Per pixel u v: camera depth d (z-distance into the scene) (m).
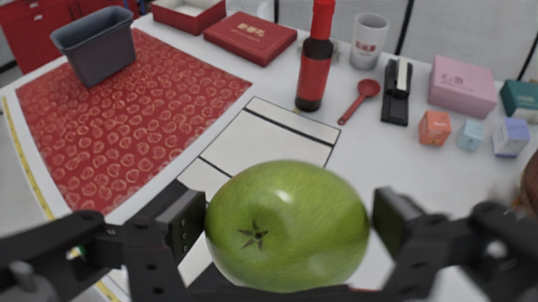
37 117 0.434
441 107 0.414
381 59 0.603
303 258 0.055
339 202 0.073
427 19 1.425
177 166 0.368
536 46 0.887
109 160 0.366
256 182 0.084
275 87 0.549
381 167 0.329
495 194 0.185
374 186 0.300
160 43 0.739
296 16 2.076
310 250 0.057
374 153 0.358
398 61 0.505
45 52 1.723
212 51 0.694
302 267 0.053
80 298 0.362
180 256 0.060
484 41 1.186
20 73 1.786
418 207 0.057
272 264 0.056
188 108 0.498
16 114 0.428
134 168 0.357
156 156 0.385
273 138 0.417
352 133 0.408
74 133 0.412
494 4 1.088
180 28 0.805
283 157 0.378
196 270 0.201
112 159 0.369
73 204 0.269
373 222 0.072
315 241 0.059
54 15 1.757
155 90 0.549
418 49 1.522
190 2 0.971
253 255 0.061
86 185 0.310
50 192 0.277
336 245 0.059
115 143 0.404
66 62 0.640
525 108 0.275
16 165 0.945
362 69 0.573
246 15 0.823
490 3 1.107
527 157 0.202
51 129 0.410
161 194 0.311
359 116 0.444
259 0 3.134
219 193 0.088
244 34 0.714
